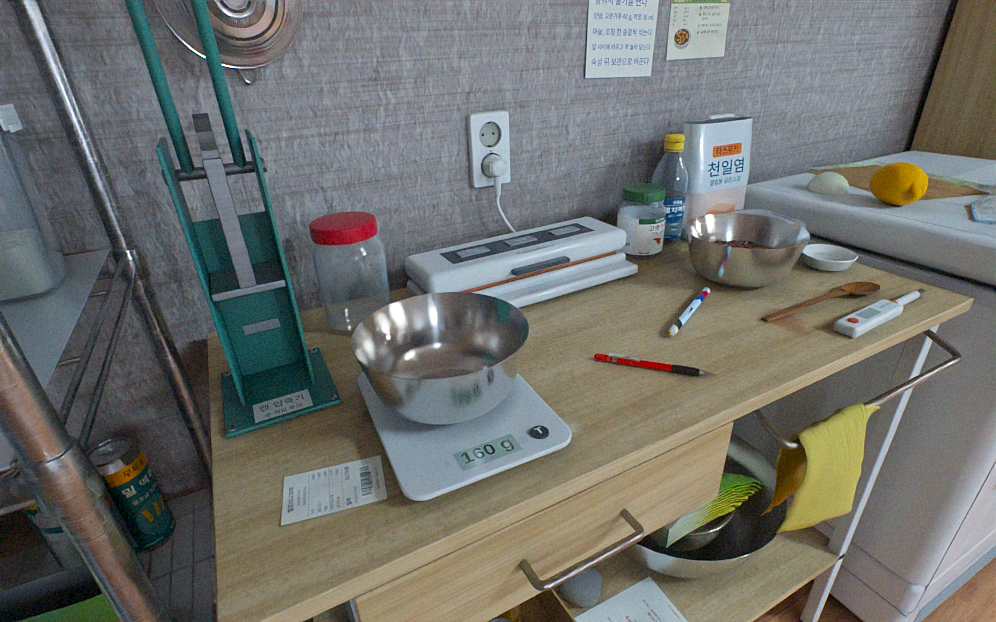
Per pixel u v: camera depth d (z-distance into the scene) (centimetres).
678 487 56.2
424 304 59.9
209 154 47.4
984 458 82.4
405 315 59.1
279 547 41.3
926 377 68.2
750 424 122.2
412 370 58.8
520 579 49.0
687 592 94.7
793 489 68.9
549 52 84.0
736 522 106.3
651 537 100.1
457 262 74.5
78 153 58.0
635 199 87.9
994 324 76.3
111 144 62.5
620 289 81.8
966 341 79.9
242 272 51.2
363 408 57.0
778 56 108.1
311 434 53.4
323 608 38.1
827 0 108.3
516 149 88.2
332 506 44.7
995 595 116.5
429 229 86.5
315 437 53.0
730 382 58.5
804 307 72.3
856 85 123.7
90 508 32.6
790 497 117.6
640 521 55.3
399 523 42.9
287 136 71.0
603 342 67.5
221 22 57.5
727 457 114.1
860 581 106.5
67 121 56.5
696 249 80.0
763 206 105.0
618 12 86.7
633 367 62.0
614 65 90.3
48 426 29.8
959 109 130.9
